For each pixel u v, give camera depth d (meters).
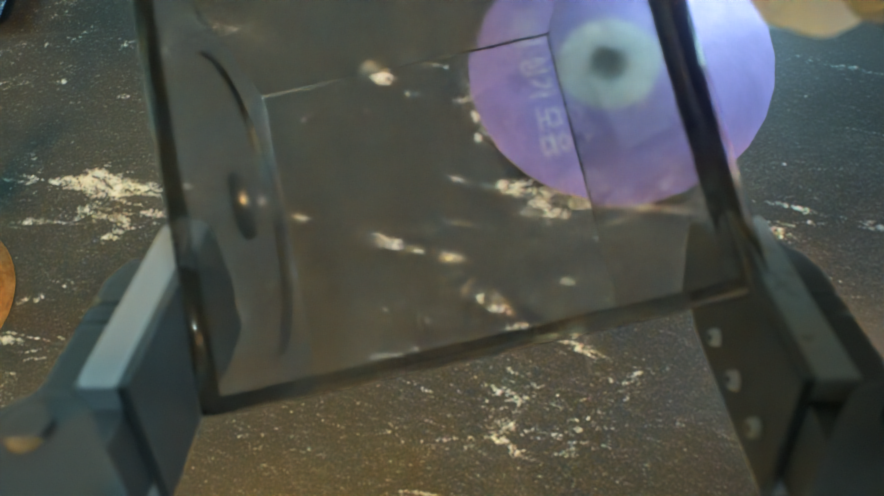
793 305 0.096
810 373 0.086
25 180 0.306
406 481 0.259
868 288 0.260
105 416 0.089
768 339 0.095
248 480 0.264
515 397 0.263
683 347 0.261
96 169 0.304
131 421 0.091
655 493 0.250
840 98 0.280
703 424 0.254
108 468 0.077
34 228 0.300
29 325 0.289
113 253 0.293
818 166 0.274
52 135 0.311
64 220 0.299
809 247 0.266
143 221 0.296
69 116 0.312
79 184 0.303
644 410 0.257
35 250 0.297
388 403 0.267
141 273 0.106
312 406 0.269
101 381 0.088
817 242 0.266
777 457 0.094
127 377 0.089
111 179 0.302
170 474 0.100
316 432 0.267
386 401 0.267
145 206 0.297
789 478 0.093
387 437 0.264
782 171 0.275
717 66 0.287
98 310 0.105
